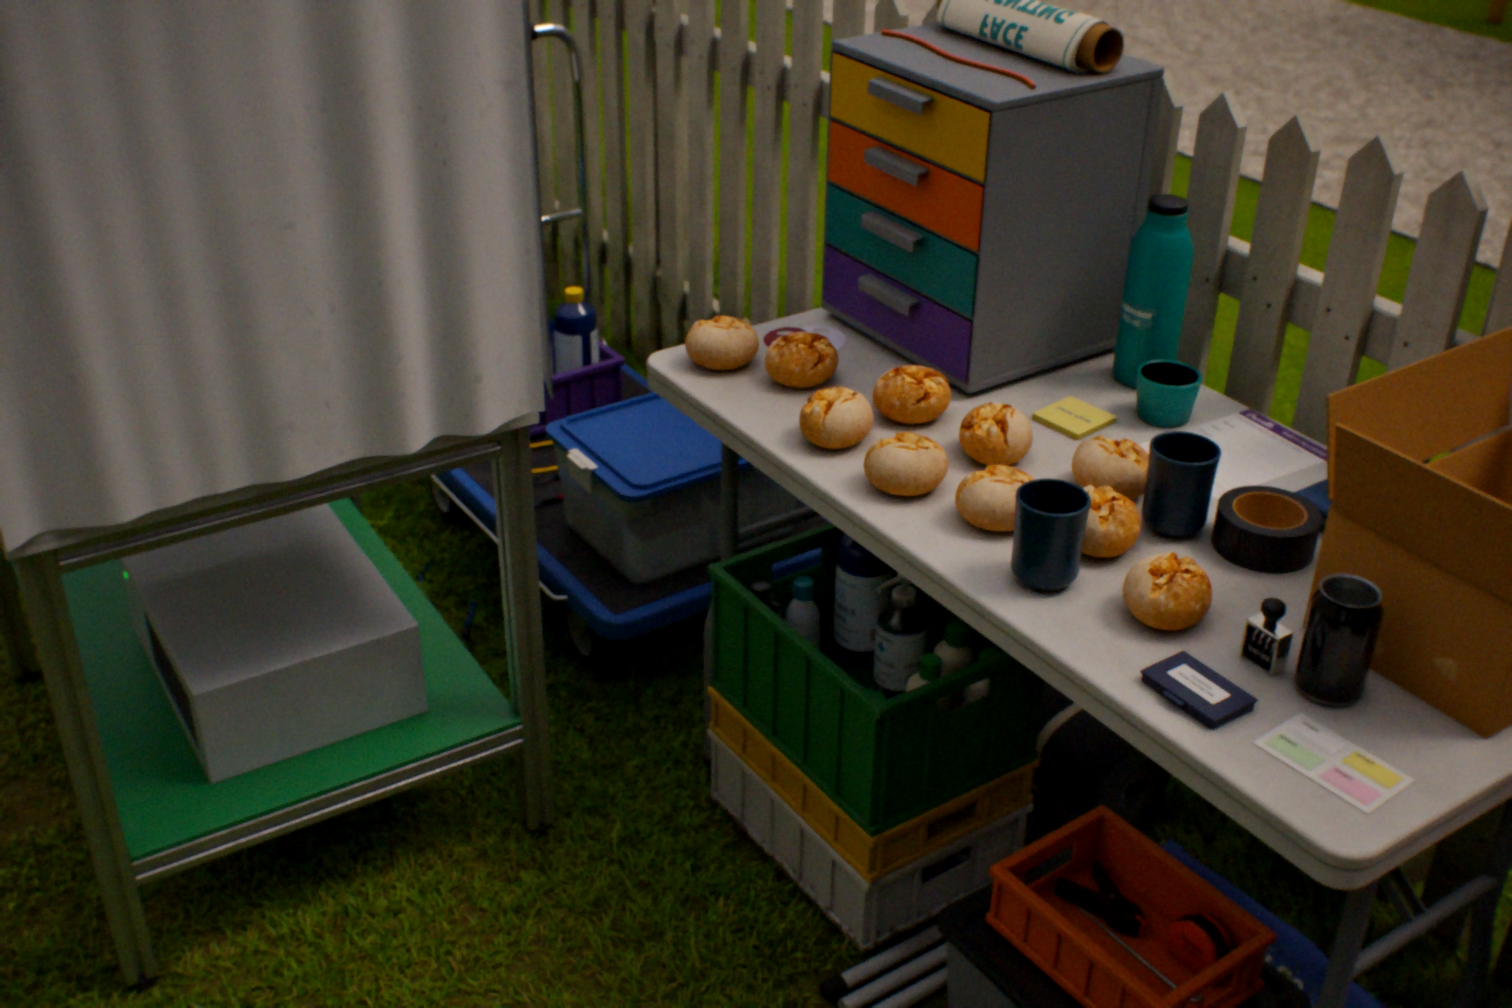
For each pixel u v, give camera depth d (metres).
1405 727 1.539
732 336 2.154
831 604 2.462
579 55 3.106
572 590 2.676
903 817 2.140
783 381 2.124
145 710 2.313
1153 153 2.115
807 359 2.108
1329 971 1.652
